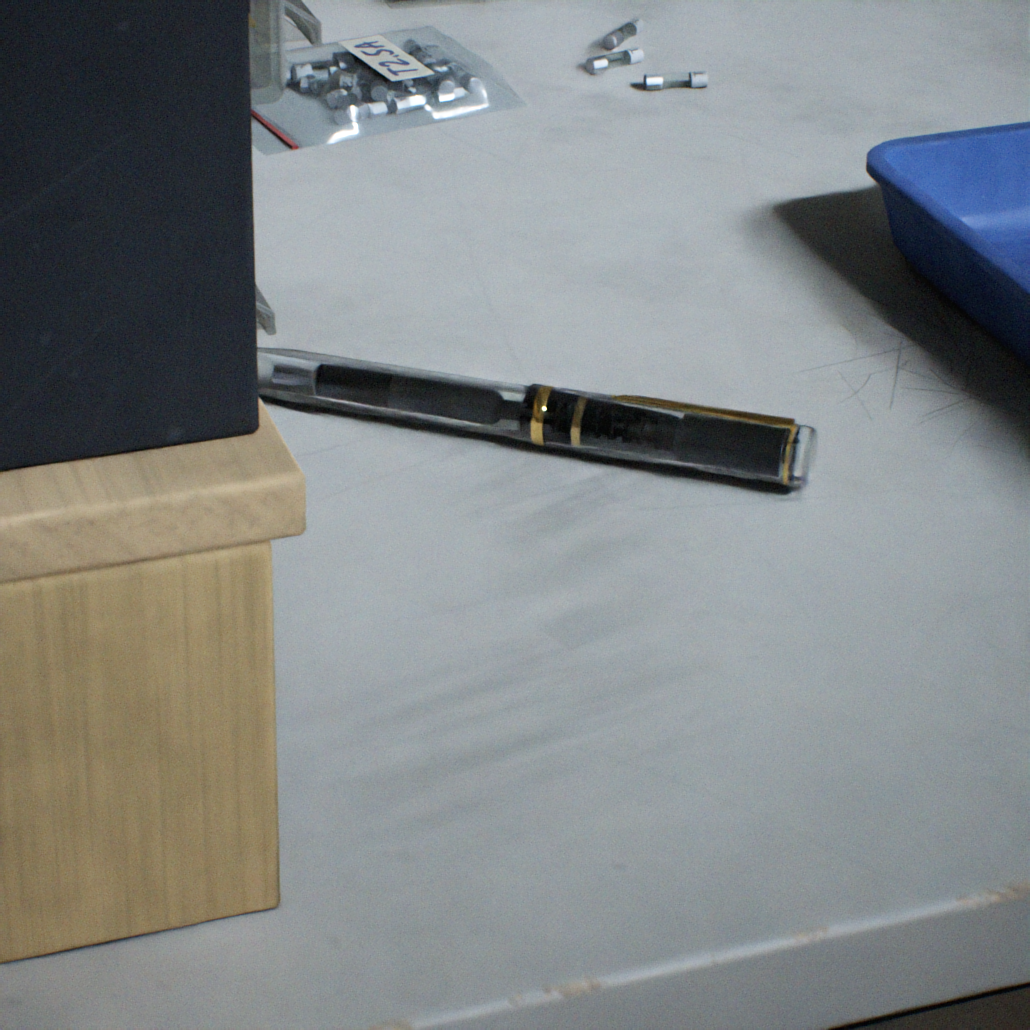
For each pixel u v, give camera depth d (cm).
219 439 43.6
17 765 43.5
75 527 41.6
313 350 66.2
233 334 42.5
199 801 45.2
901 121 80.6
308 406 63.6
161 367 42.4
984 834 49.5
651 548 58.2
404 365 65.6
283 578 56.8
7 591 41.8
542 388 61.4
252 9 87.7
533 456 61.7
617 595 56.5
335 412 63.4
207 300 42.0
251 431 43.5
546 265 70.9
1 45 38.8
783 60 84.9
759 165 77.3
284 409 63.4
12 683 42.7
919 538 58.9
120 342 41.9
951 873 48.5
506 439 62.4
